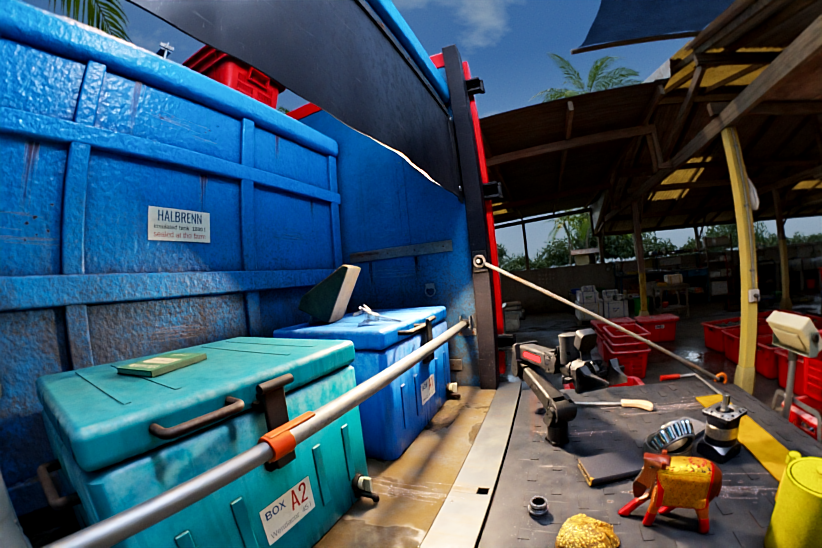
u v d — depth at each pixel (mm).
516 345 1034
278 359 561
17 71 376
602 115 2744
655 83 2077
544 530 481
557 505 545
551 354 803
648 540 370
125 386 376
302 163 1412
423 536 521
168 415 318
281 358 569
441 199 1440
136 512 205
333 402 525
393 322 972
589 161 4190
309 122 1761
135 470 261
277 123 1228
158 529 261
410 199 1504
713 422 519
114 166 657
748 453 462
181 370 485
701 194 5218
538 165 4243
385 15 808
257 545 382
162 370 453
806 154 3076
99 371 453
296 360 559
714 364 2502
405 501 643
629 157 4528
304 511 497
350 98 564
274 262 1222
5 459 335
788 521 209
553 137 3267
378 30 717
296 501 485
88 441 222
